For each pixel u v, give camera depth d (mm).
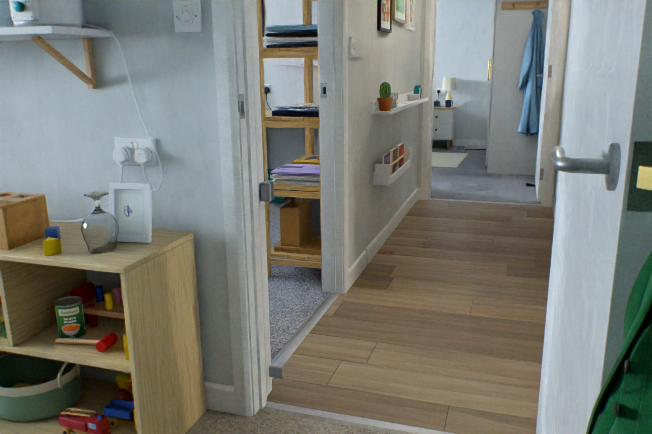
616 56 742
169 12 1673
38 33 1530
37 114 1901
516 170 6039
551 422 1286
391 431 1829
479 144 8113
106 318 1877
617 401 566
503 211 4549
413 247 3679
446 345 2389
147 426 1634
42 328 1793
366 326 2573
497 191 5271
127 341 1549
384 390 2064
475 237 3875
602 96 777
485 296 2888
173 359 1740
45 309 1799
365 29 3036
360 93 3024
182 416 1812
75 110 1852
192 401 1865
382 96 3301
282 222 3206
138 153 1774
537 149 5548
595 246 747
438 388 2073
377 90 3381
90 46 1768
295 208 3169
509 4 5668
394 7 3591
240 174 1724
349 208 2966
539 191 4783
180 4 1647
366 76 3119
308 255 3179
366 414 1923
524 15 5666
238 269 1793
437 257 3482
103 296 1836
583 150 953
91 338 1739
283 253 3204
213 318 1884
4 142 1971
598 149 780
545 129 4654
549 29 4944
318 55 2821
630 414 519
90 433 1708
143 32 1713
